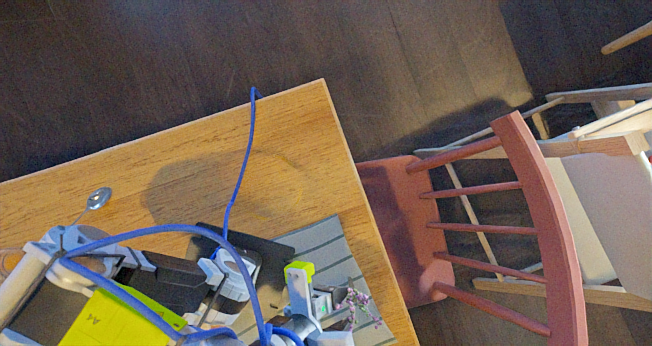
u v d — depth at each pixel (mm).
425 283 987
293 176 714
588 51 1479
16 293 347
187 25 1479
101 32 1476
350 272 705
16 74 1468
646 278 711
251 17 1481
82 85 1467
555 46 1480
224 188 712
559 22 1484
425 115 1467
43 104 1463
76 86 1467
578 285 599
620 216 697
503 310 757
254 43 1477
